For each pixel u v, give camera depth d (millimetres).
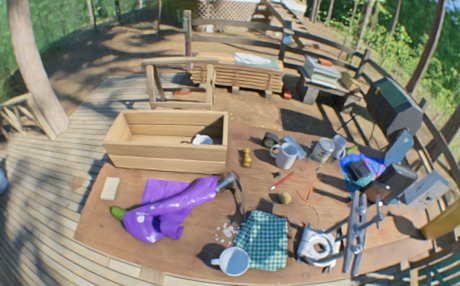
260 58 2431
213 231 607
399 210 641
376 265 487
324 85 2204
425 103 1039
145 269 529
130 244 550
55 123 1808
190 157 651
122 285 1012
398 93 1125
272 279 503
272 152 845
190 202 611
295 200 692
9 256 767
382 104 1310
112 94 2550
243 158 814
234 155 823
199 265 529
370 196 576
